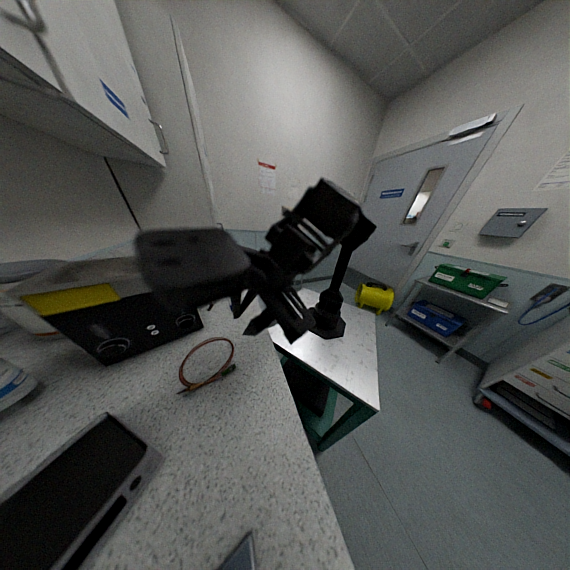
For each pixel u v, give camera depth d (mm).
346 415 452
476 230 1150
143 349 270
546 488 664
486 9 865
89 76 313
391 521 552
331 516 142
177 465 161
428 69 1217
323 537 132
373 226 146
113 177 672
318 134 1425
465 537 537
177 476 154
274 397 230
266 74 1063
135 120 474
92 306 198
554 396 696
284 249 108
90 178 552
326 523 139
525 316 1005
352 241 163
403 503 591
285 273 134
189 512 137
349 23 989
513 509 603
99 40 362
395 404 920
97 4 376
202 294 67
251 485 154
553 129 837
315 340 507
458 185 1204
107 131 372
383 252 1885
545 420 787
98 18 372
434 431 814
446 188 1271
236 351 300
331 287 512
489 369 1033
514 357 908
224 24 879
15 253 332
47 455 159
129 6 495
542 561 510
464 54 1083
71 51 279
